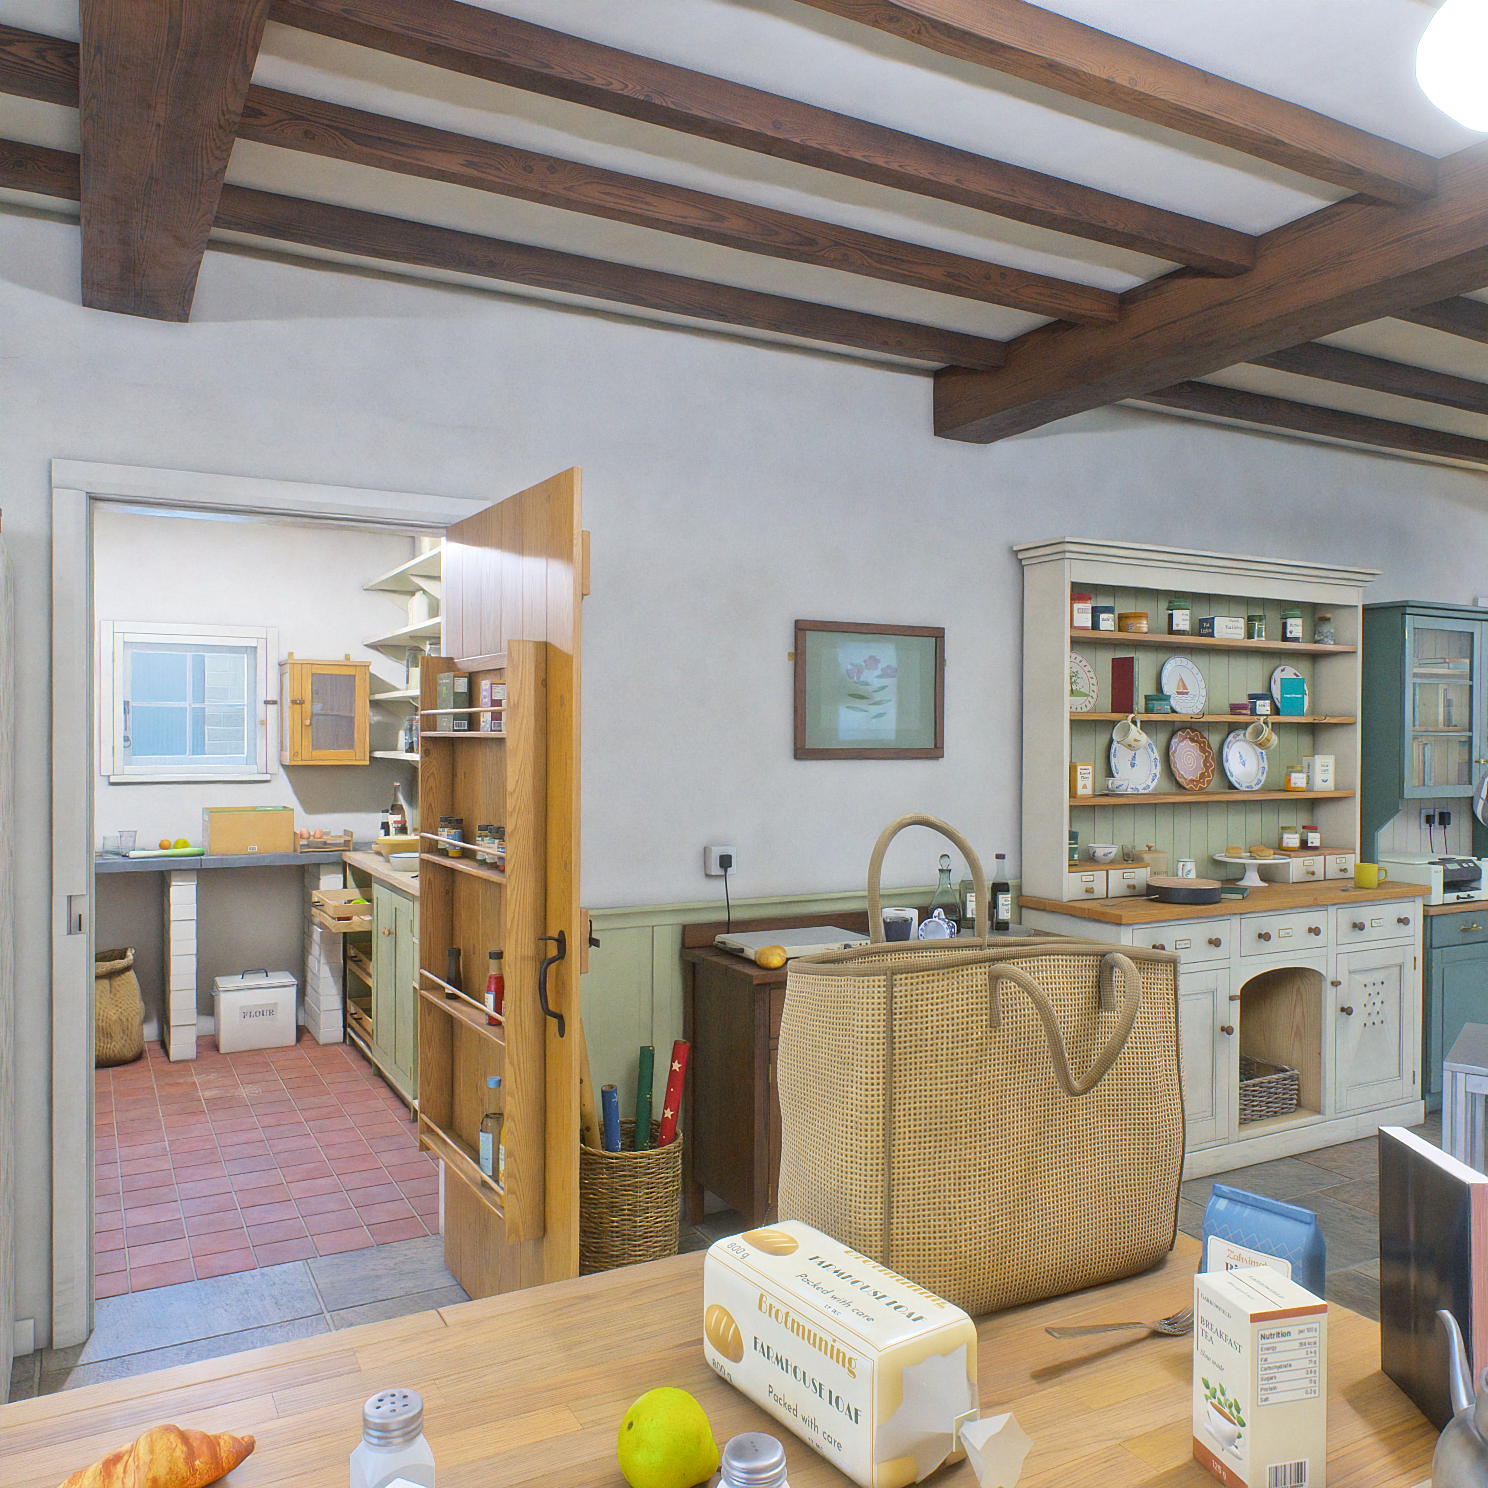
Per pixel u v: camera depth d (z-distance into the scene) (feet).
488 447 11.067
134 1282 10.584
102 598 18.448
